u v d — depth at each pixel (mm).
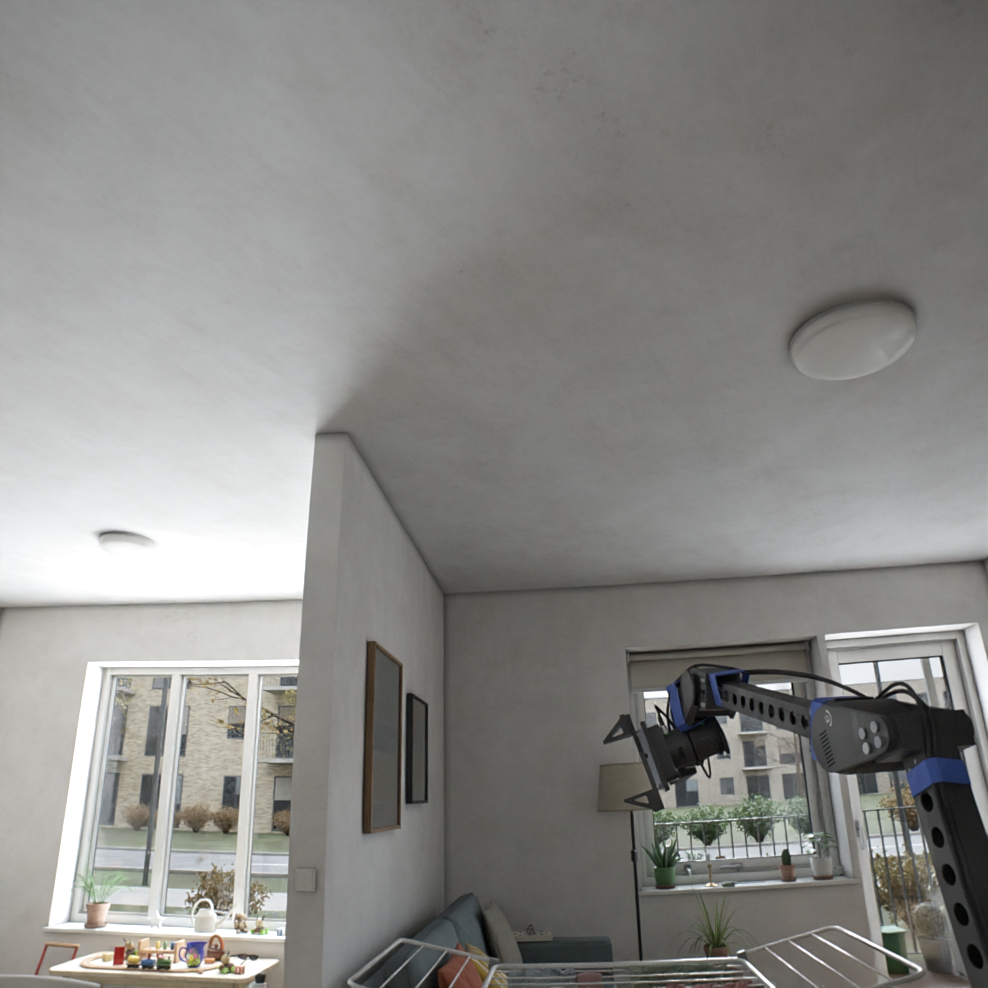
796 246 1811
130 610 4932
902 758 582
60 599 4822
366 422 2634
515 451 2875
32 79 1316
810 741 708
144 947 3848
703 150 1532
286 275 1888
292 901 2087
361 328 2116
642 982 1637
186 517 3447
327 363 2278
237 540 3754
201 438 2712
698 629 4491
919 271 1892
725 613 4510
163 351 2182
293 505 3333
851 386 2452
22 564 4100
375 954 2557
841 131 1475
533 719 4387
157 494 3187
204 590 4616
